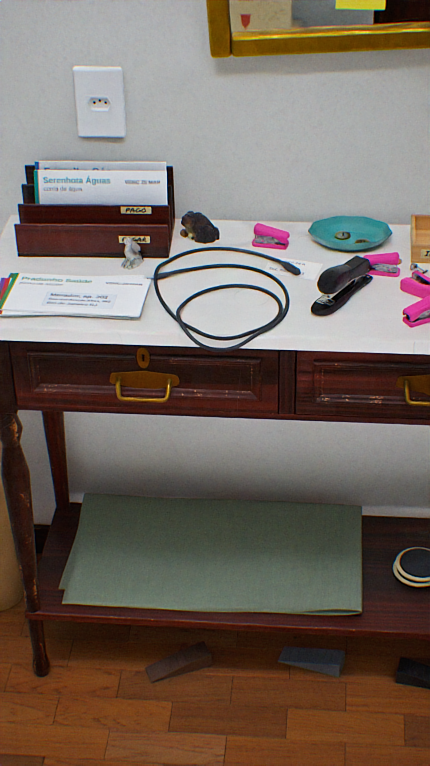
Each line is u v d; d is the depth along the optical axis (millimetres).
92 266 2107
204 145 2183
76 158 2218
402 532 2509
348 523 2484
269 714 2361
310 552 2441
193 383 2016
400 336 1917
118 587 2391
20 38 2106
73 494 2647
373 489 2569
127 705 2385
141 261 2108
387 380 1979
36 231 2108
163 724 2346
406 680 2406
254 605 2346
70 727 2345
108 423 2536
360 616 2326
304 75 2097
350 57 2073
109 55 2108
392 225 2202
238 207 2243
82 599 2370
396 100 2107
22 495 2187
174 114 2156
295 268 2066
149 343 1951
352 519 2490
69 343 1994
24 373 2034
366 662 2460
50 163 2168
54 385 2040
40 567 2448
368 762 2268
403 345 1912
